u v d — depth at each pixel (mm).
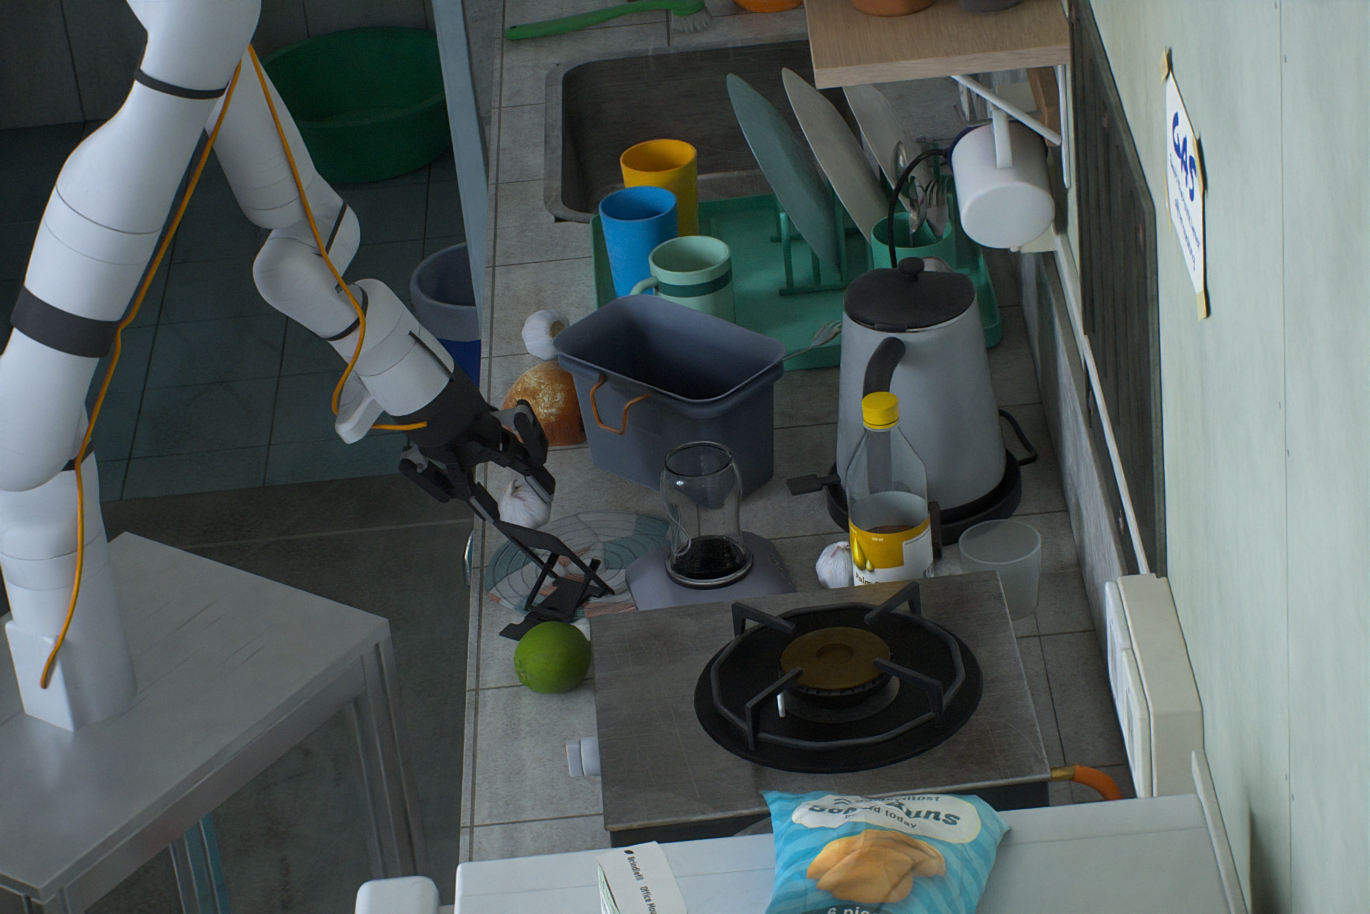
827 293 3650
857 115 3562
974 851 2117
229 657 3161
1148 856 2163
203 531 4934
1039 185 3053
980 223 3076
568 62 4220
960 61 2876
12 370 2903
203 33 2752
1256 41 1872
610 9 4270
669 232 3610
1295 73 1752
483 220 4650
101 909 4211
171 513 4985
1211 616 2323
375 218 5723
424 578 4774
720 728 2858
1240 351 2055
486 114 4578
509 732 3042
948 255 3493
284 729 3109
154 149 2806
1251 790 2203
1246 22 1902
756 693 2900
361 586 4772
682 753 2839
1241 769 2243
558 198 3911
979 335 3194
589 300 3704
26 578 3017
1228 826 2343
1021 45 2878
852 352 3190
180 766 3023
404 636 4657
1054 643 3079
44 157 6044
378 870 3316
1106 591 2564
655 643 2979
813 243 3584
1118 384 2726
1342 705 1800
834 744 2802
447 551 4828
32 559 3004
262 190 2920
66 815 2977
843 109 4224
